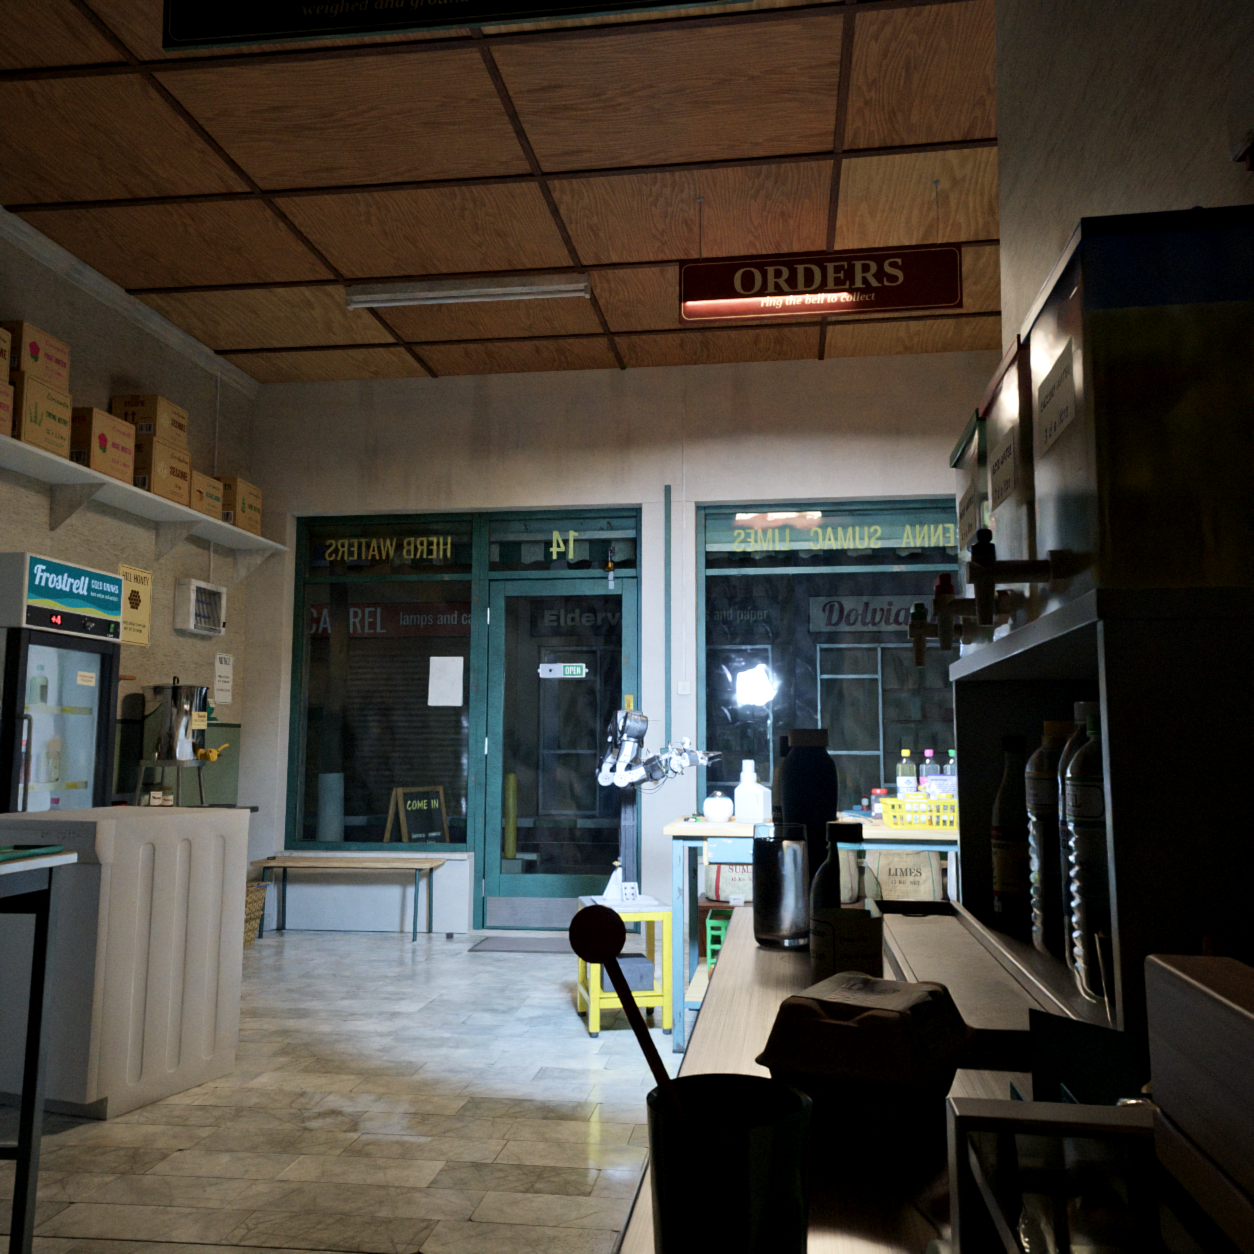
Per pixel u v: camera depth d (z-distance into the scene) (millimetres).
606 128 4192
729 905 5838
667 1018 4273
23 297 5023
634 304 5829
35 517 5067
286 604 6973
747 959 1215
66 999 3336
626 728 4346
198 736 5703
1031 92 2179
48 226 5027
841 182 4584
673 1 2691
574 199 4728
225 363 6675
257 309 5934
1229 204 1219
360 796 18435
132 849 3442
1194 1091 239
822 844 1392
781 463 6593
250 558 6812
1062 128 1938
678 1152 419
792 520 6896
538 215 4867
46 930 2438
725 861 4047
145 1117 3352
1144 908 813
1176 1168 251
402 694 18519
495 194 4688
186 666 6288
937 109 4076
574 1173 2894
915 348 6468
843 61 3777
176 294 5753
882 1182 598
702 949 5844
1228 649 824
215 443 6621
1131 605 837
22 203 4822
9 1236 2565
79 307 5408
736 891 5923
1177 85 1380
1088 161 1774
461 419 6908
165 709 5614
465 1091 3573
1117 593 839
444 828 7730
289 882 6771
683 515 6630
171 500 5658
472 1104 3445
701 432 6682
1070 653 1134
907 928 1405
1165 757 822
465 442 6888
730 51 3738
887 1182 598
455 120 4147
